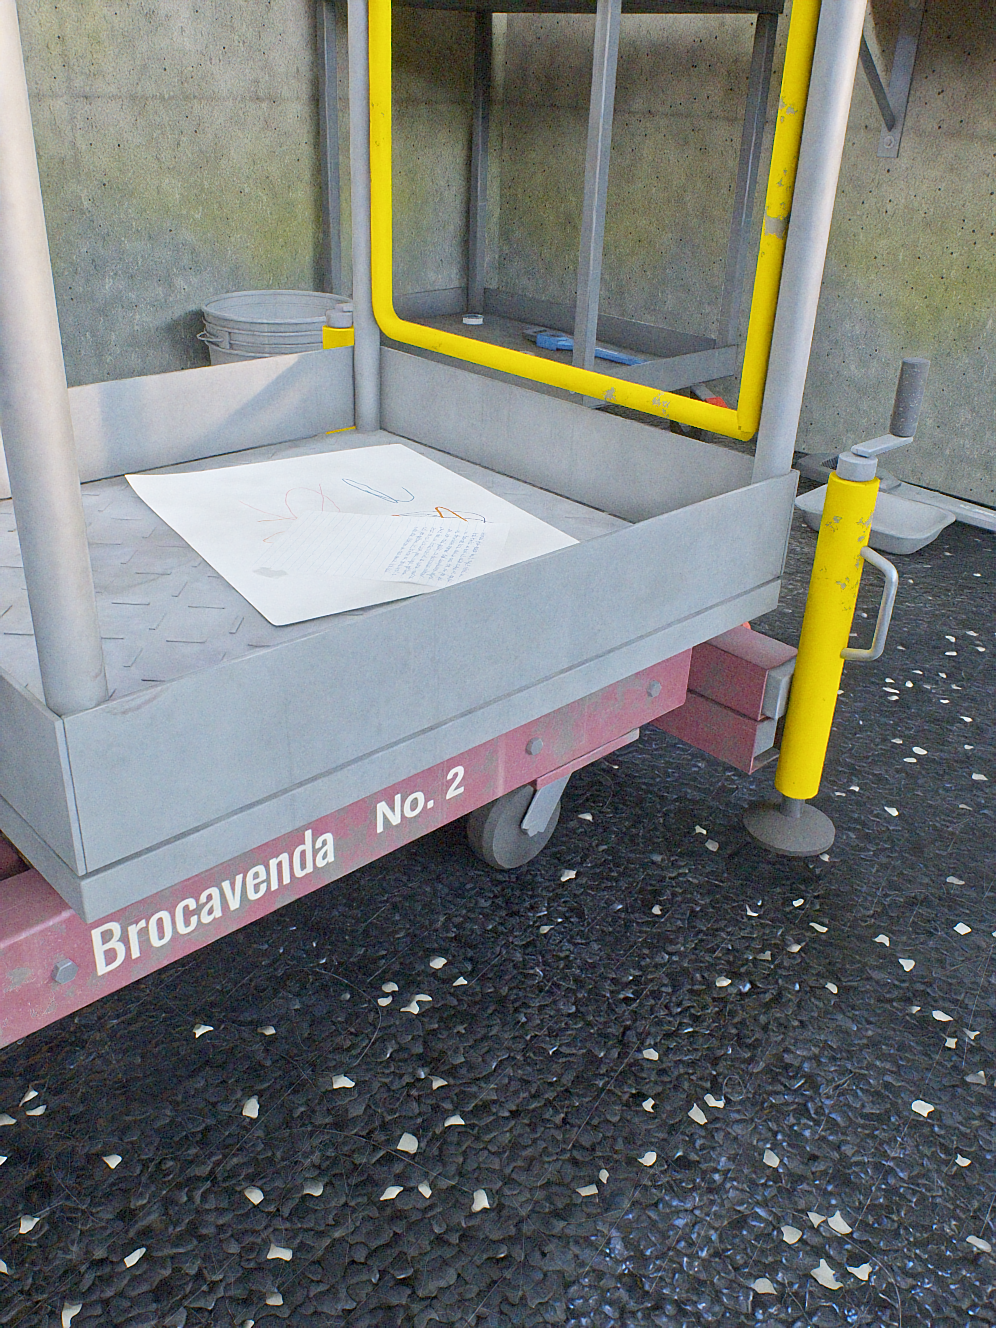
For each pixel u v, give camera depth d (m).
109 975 0.754
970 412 2.106
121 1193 0.788
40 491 0.545
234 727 0.673
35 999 0.720
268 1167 0.811
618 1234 0.775
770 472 1.000
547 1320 0.720
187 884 0.773
